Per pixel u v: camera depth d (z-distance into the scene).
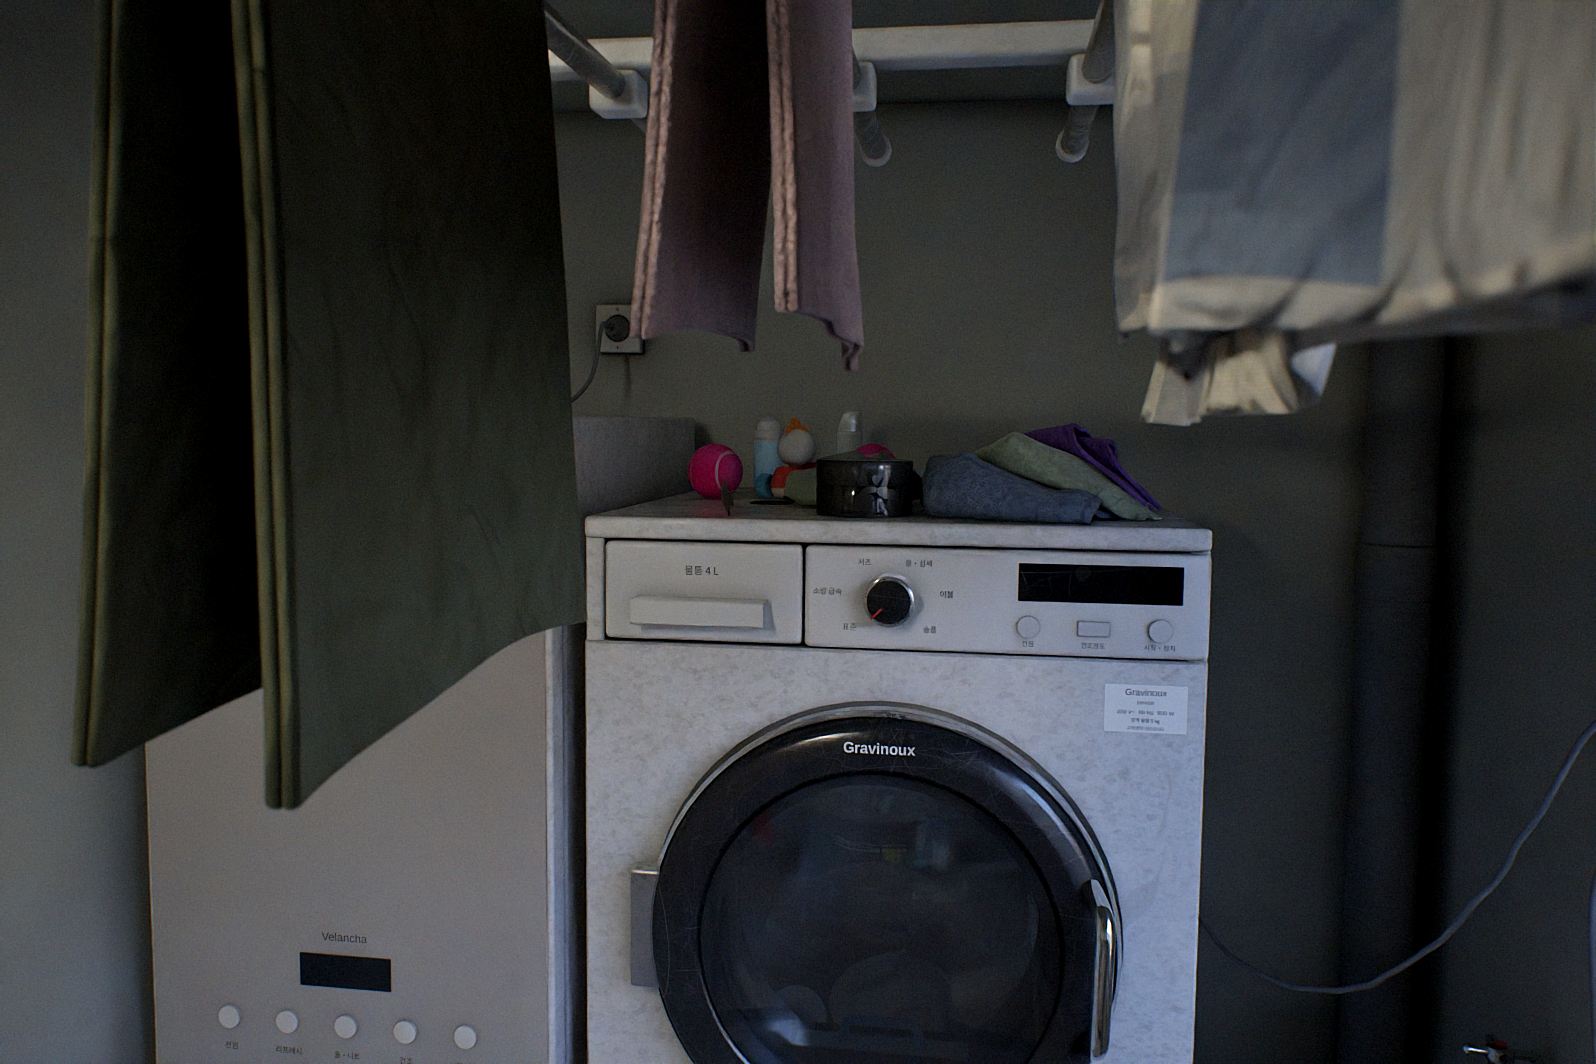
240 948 1.280
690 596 1.202
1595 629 1.246
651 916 1.207
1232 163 0.180
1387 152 0.146
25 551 1.212
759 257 0.525
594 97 0.677
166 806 1.279
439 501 0.406
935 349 1.777
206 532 0.373
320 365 0.336
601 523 1.212
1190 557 1.128
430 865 1.239
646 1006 1.248
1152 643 1.139
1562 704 1.313
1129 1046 1.176
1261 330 0.311
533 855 1.222
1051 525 1.151
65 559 1.265
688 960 1.191
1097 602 1.142
